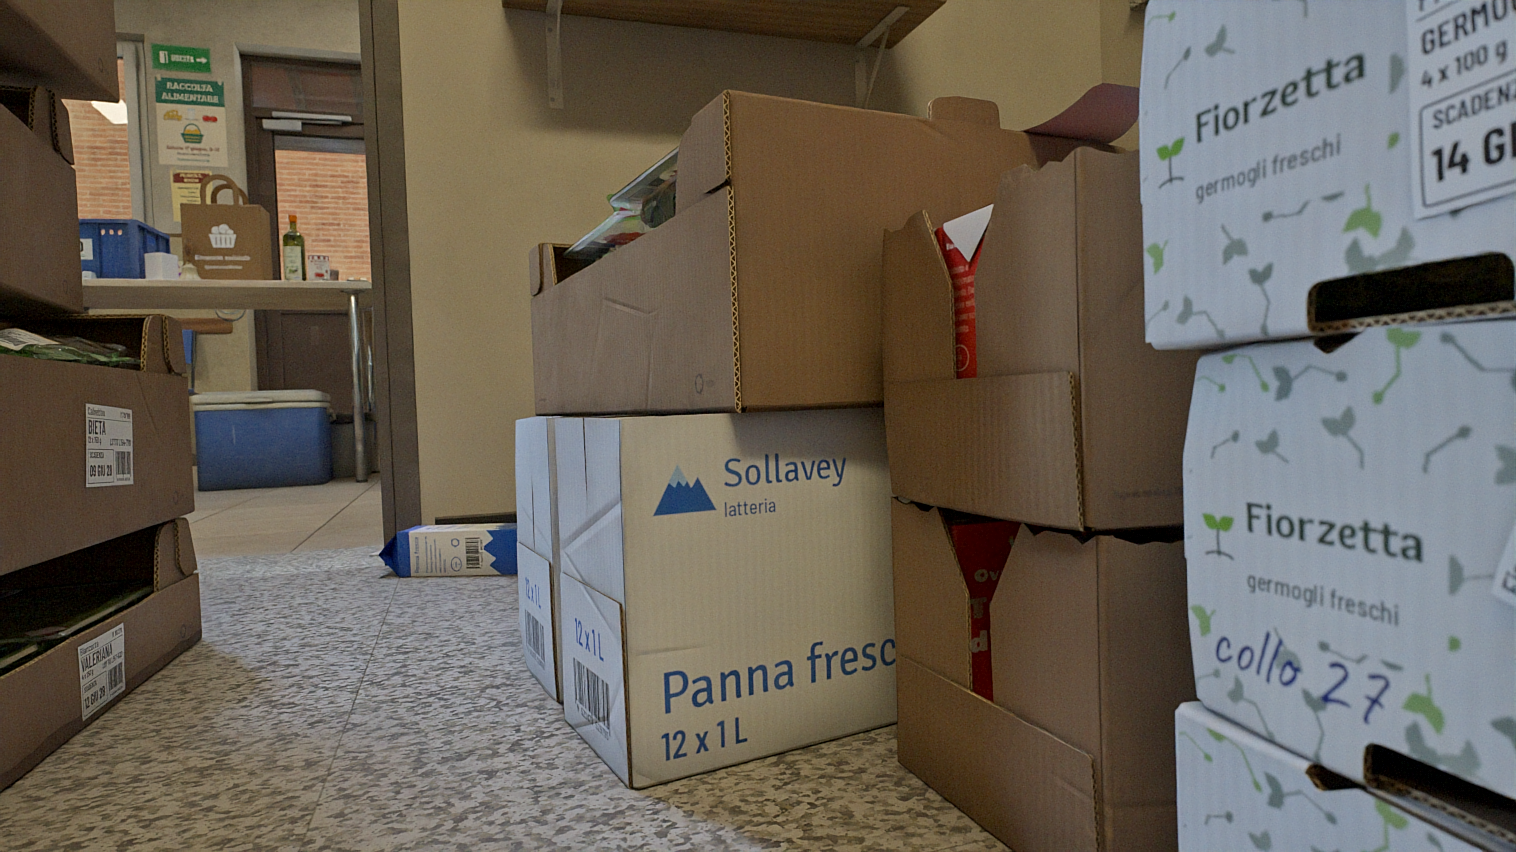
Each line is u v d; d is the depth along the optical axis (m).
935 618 0.535
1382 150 0.228
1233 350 0.288
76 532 0.703
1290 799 0.269
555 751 0.624
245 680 0.823
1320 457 0.257
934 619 0.536
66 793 0.582
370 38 1.412
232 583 1.323
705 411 0.615
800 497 0.608
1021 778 0.453
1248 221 0.270
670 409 0.674
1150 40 0.311
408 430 1.439
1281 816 0.273
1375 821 0.241
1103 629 0.396
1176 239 0.301
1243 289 0.273
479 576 1.309
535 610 0.777
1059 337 0.408
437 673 0.824
